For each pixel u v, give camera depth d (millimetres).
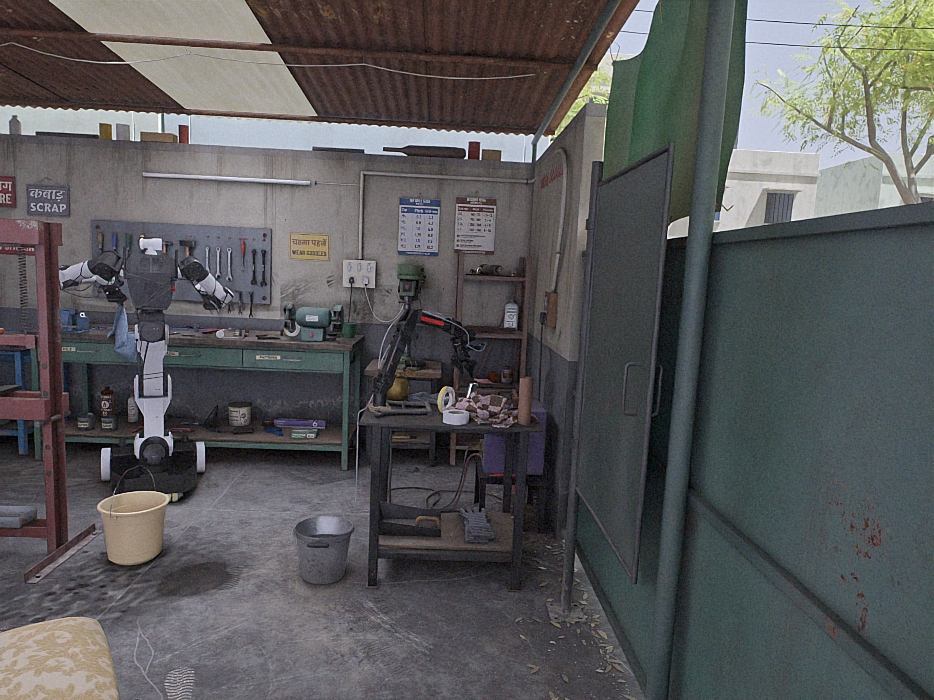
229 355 4174
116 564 2842
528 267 4376
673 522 1697
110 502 2924
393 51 3340
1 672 1310
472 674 2183
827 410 1153
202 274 3775
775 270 1353
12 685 1275
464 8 2877
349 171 4682
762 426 1380
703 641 1629
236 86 4028
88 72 3924
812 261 1219
